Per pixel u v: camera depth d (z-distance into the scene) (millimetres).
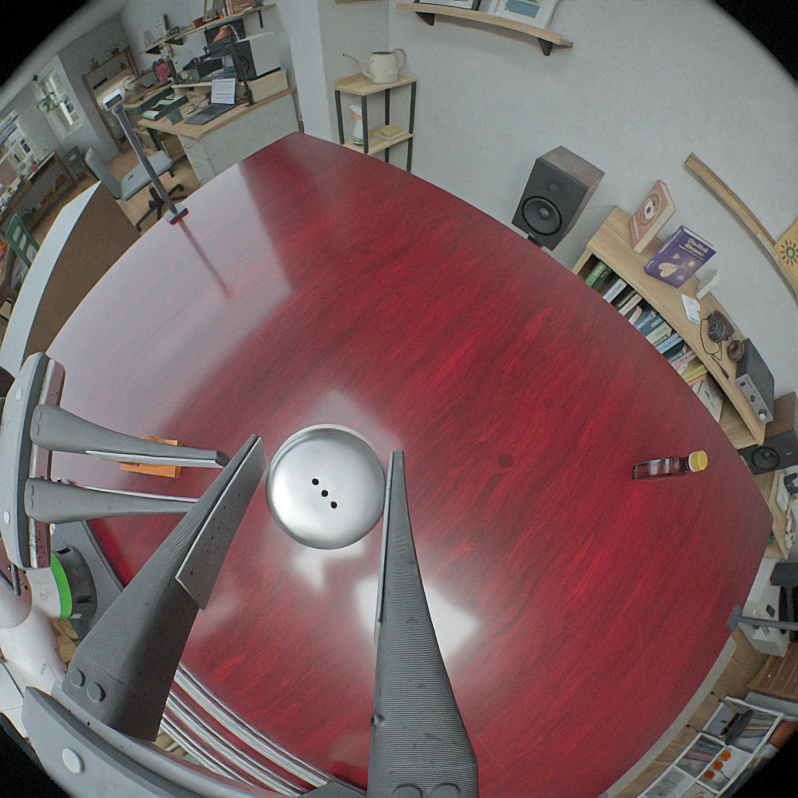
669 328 750
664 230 747
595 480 474
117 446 87
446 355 527
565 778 278
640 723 311
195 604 61
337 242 592
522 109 756
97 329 530
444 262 583
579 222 1008
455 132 1023
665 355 869
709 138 364
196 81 1055
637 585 419
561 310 564
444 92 865
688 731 740
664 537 443
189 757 604
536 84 631
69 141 1602
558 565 435
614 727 319
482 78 722
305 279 563
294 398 498
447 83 817
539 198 812
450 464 477
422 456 480
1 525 53
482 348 533
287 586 416
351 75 785
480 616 412
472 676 380
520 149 915
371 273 570
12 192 1222
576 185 684
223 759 283
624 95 466
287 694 358
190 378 502
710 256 546
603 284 1030
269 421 486
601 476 476
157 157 1387
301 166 677
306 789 276
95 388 490
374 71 746
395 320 542
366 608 413
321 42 590
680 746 689
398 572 66
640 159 618
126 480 443
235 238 597
